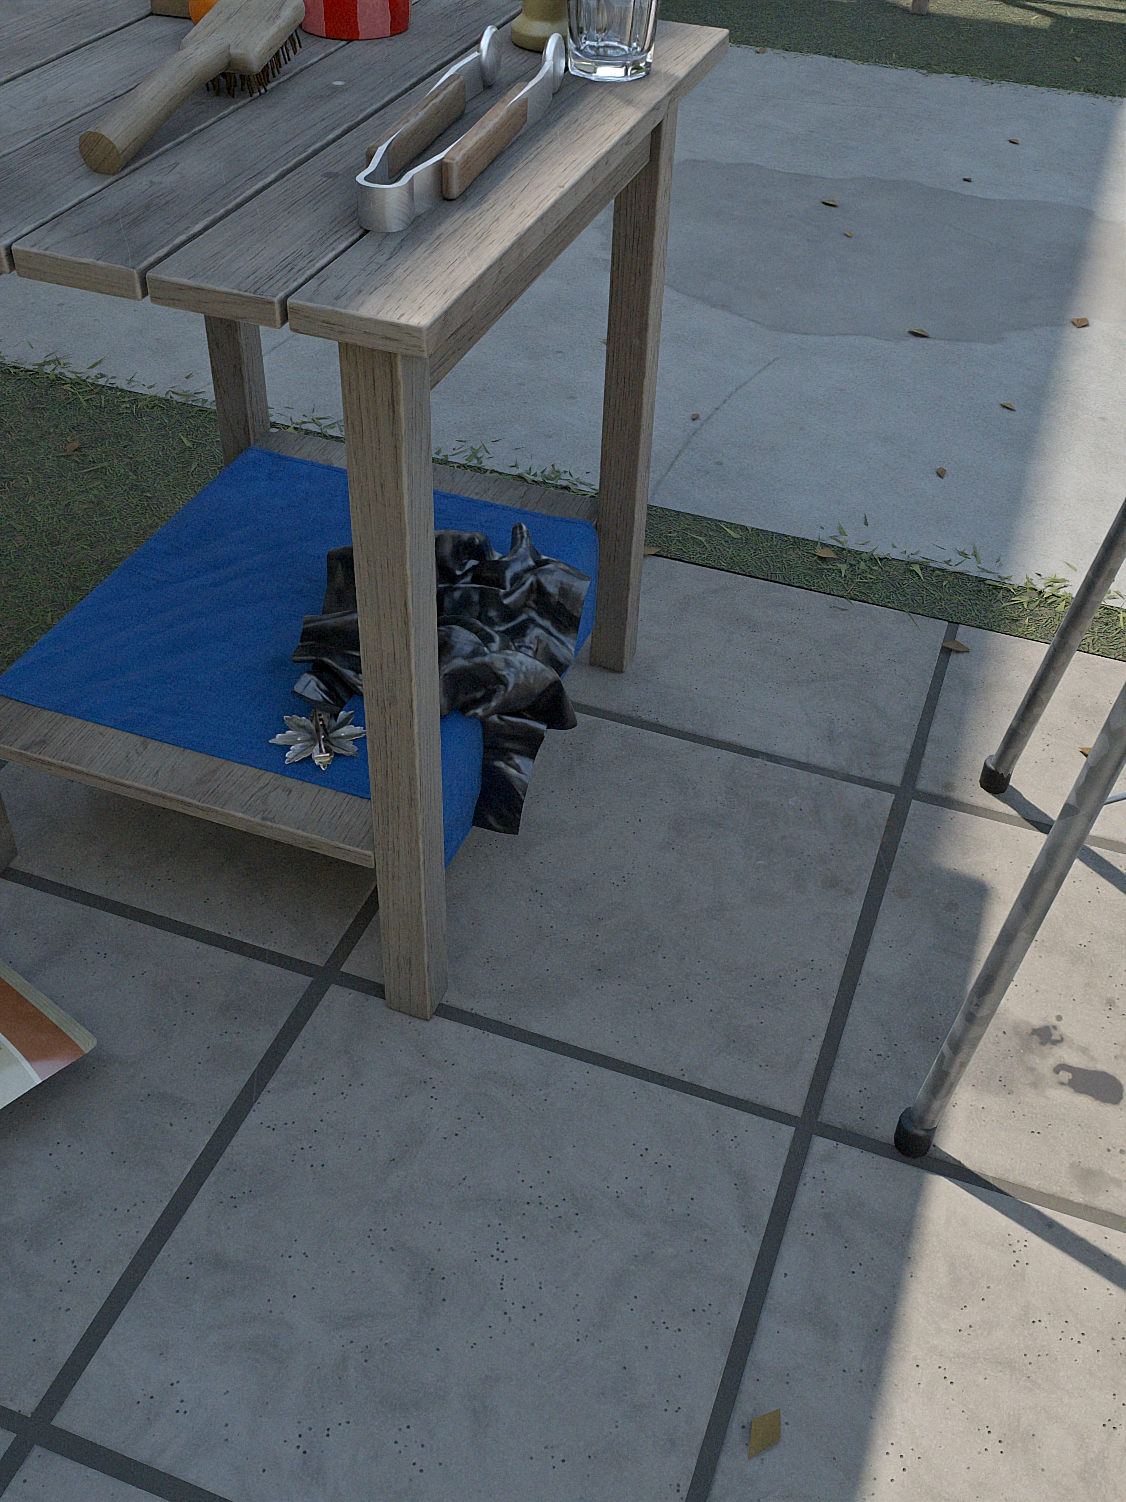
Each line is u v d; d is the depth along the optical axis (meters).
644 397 1.373
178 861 1.351
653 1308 1.039
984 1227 1.095
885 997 1.258
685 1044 1.213
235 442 1.572
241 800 1.154
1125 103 3.070
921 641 1.640
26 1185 1.097
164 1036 1.204
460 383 2.057
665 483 1.874
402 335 0.796
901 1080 1.193
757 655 1.612
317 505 1.476
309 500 1.483
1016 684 1.587
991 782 1.448
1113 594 1.720
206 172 0.942
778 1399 0.993
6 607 1.633
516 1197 1.102
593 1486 0.947
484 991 1.249
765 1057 1.205
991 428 2.009
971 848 1.398
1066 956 1.299
